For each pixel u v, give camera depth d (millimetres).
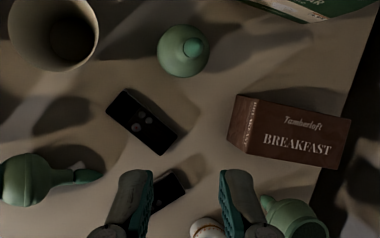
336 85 458
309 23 434
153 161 423
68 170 384
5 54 367
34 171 344
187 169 434
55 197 405
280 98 444
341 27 445
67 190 406
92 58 386
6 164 343
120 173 416
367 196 512
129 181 120
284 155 373
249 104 378
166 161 426
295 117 368
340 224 550
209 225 425
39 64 302
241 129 388
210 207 450
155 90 408
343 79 459
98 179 412
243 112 392
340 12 343
